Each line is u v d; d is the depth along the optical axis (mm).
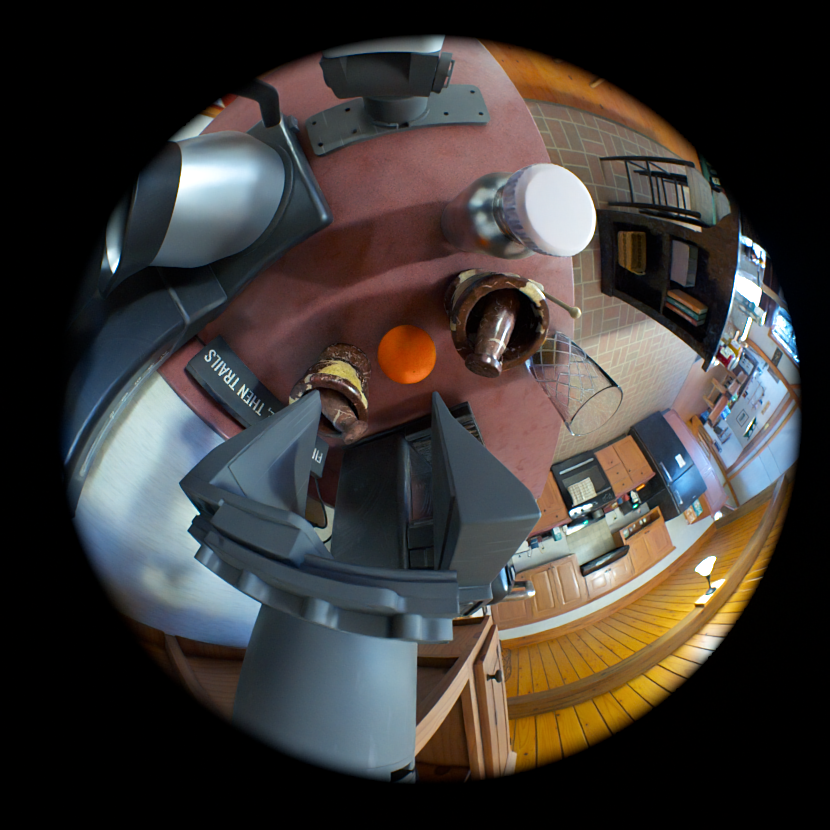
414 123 72
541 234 64
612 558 1567
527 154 100
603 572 1558
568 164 414
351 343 279
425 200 156
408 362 228
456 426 77
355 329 265
